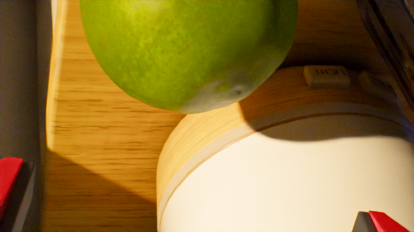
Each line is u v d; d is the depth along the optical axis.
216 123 0.309
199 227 0.288
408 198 0.275
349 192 0.269
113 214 0.382
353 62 0.334
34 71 0.588
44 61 0.472
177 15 0.211
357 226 0.124
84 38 0.296
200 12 0.211
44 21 0.488
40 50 0.522
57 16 0.301
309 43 0.320
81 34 0.295
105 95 0.321
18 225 0.107
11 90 0.567
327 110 0.296
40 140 0.493
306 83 0.310
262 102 0.305
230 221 0.278
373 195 0.270
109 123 0.334
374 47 0.329
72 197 0.366
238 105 0.309
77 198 0.367
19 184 0.112
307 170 0.275
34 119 0.550
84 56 0.303
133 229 0.394
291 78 0.313
